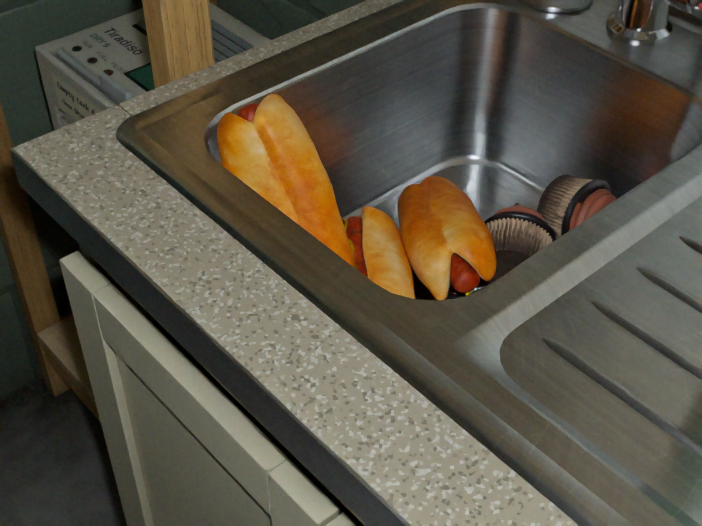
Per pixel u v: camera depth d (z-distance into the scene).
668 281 0.592
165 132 0.695
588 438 0.507
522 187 0.900
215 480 0.735
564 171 0.867
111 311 0.721
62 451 1.589
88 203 0.639
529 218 0.770
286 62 0.767
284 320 0.562
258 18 1.406
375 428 0.506
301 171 0.689
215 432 0.659
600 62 0.793
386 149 0.862
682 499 0.480
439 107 0.885
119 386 0.813
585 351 0.552
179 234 0.617
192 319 0.563
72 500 1.521
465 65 0.873
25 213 1.427
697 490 0.484
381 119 0.839
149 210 0.635
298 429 0.511
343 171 0.836
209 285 0.583
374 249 0.747
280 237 0.613
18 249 1.453
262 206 0.635
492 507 0.471
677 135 0.762
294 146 0.684
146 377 0.724
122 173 0.664
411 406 0.517
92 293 0.736
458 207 0.768
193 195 0.641
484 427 0.502
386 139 0.855
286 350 0.545
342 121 0.807
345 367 0.536
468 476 0.484
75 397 1.673
